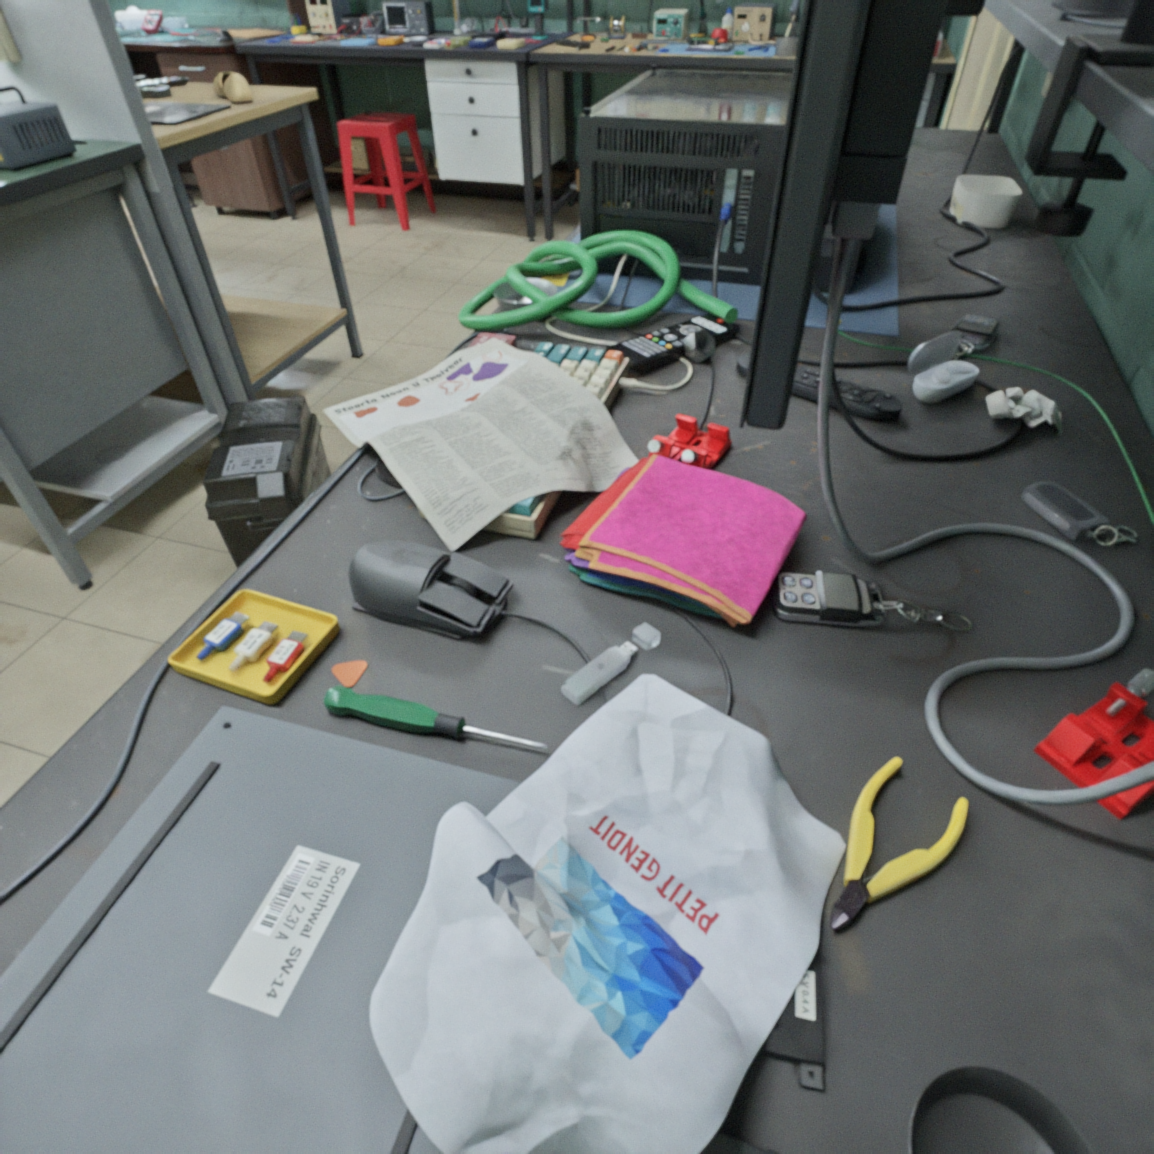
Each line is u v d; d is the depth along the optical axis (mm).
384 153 3457
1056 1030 323
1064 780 415
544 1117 263
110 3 4029
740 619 492
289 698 467
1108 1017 326
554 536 586
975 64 2423
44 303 1512
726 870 352
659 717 406
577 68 2973
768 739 439
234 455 1597
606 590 538
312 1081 291
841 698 461
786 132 267
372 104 3956
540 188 3975
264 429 1693
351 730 448
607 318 858
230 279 3183
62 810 410
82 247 1566
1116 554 560
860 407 706
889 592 532
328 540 586
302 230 3678
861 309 900
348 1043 301
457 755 434
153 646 1566
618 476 618
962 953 347
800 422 712
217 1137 278
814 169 272
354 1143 276
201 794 388
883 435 692
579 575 545
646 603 527
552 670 482
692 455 612
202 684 477
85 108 1578
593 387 708
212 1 3863
